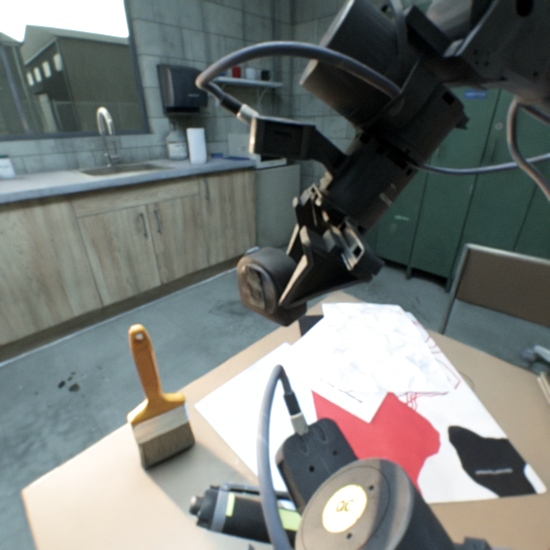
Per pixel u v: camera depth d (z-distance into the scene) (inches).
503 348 67.49
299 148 8.61
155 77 87.30
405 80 7.49
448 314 43.61
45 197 59.28
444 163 78.24
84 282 69.26
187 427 17.55
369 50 7.17
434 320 77.28
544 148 63.71
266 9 105.60
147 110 90.89
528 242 70.81
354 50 7.15
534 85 8.32
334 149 9.33
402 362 24.20
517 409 20.23
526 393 21.39
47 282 63.96
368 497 5.35
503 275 38.18
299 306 11.51
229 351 67.97
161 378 60.95
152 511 15.18
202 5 90.26
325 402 20.89
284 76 120.20
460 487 15.96
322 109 118.40
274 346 26.33
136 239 74.89
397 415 19.87
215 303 85.80
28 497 15.70
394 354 25.05
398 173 8.69
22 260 59.71
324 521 5.46
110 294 74.42
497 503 15.23
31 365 64.42
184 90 87.66
